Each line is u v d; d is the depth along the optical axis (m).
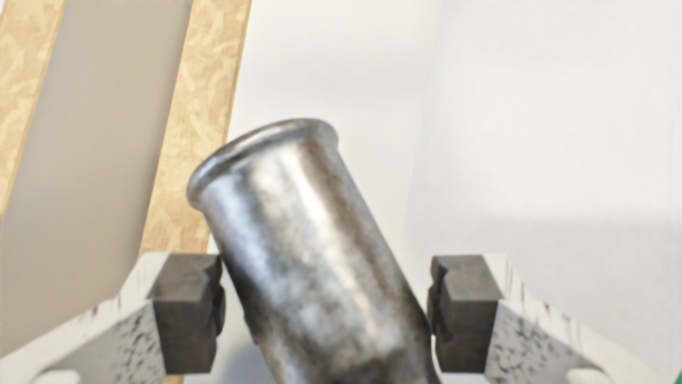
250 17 0.155
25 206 0.147
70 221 0.172
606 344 0.074
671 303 0.133
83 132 0.174
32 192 0.149
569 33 0.154
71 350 0.071
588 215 0.139
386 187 0.141
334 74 0.150
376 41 0.153
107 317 0.078
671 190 0.141
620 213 0.139
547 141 0.145
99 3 0.175
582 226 0.138
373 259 0.089
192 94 0.147
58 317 0.171
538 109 0.147
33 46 0.151
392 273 0.091
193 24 0.154
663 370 0.128
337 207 0.091
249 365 0.128
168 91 0.247
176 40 0.251
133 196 0.220
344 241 0.088
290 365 0.084
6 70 0.148
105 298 0.204
